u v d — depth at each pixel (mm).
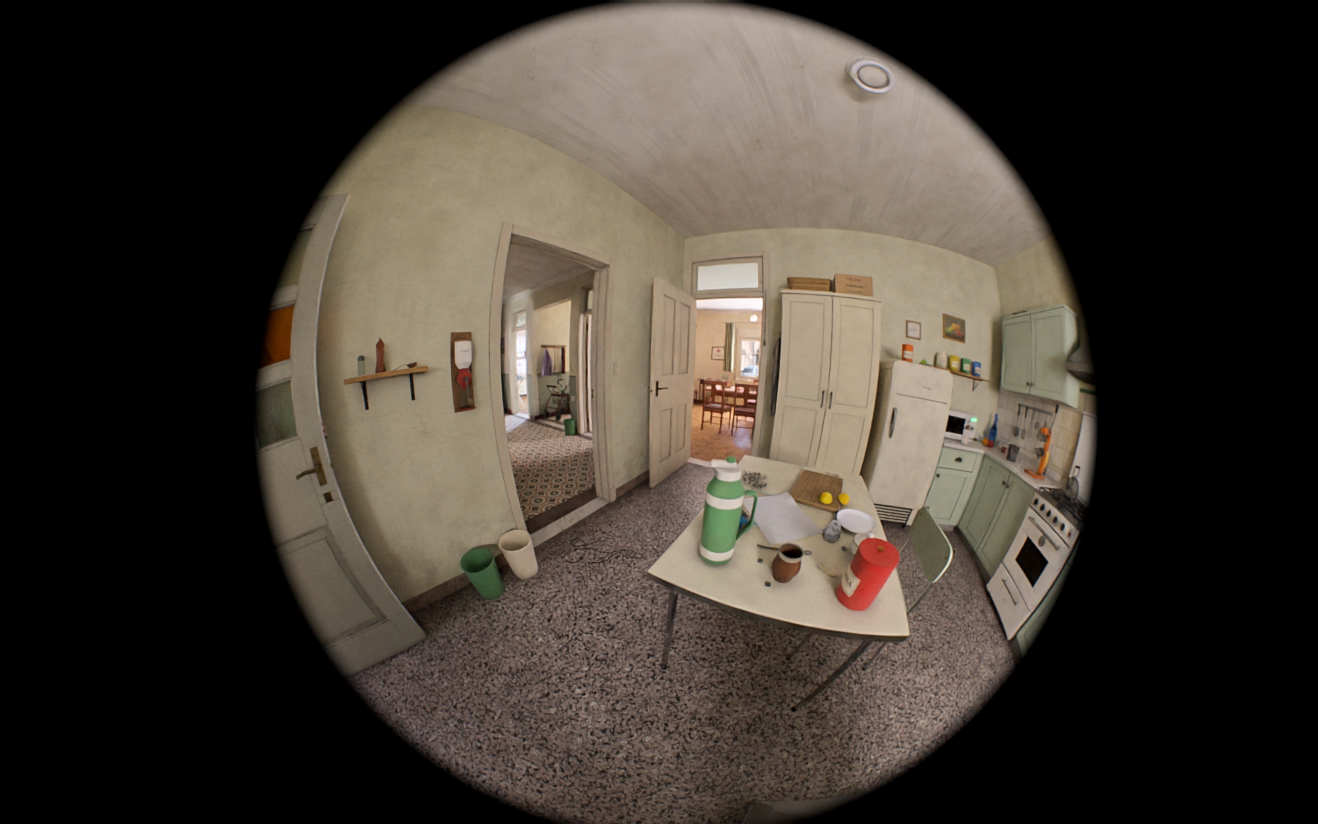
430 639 493
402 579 585
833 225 1720
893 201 982
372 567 361
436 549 824
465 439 1020
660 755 319
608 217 1558
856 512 762
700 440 4118
